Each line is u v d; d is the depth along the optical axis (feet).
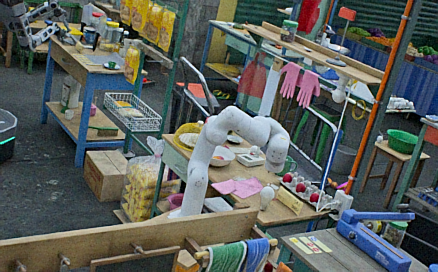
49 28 12.608
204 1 23.997
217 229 4.736
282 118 18.533
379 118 7.626
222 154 9.211
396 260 6.969
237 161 9.338
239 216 4.820
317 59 8.280
